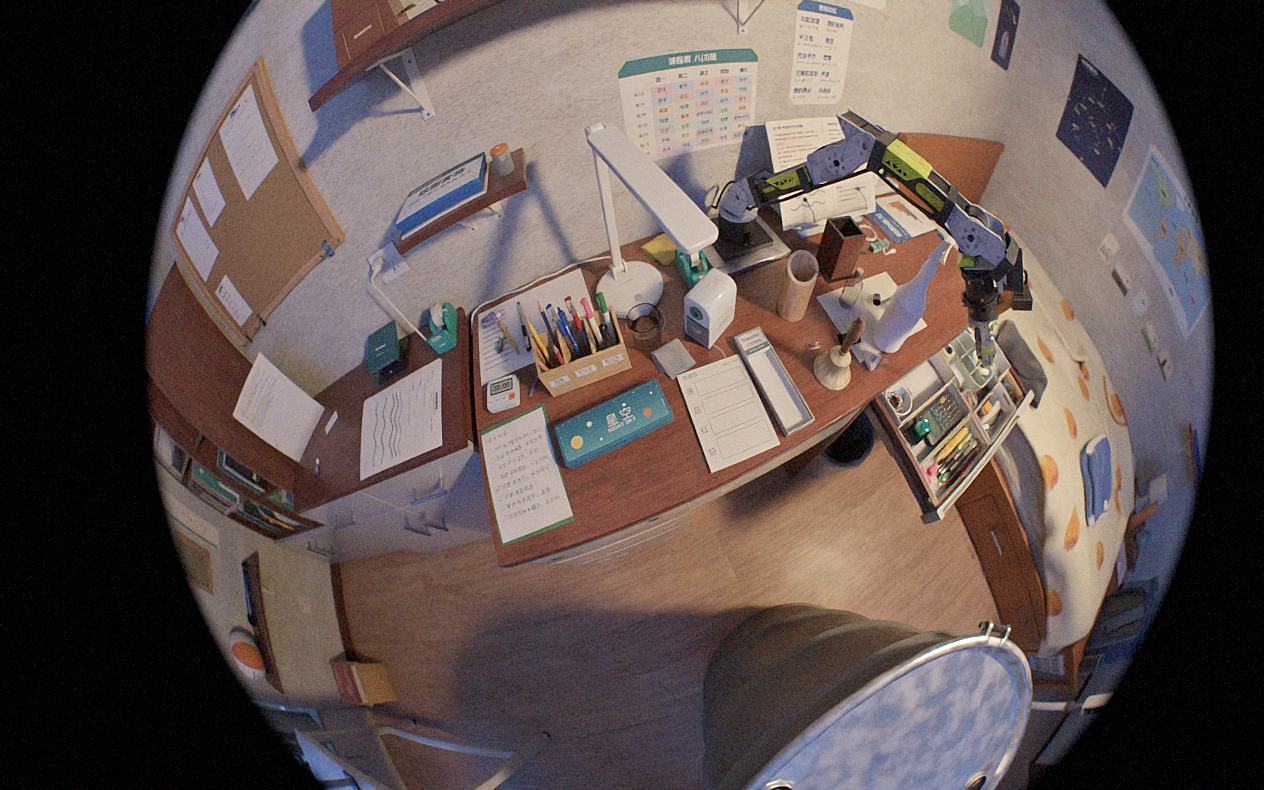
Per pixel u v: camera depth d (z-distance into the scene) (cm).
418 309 69.4
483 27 33.8
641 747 69.6
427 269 63.5
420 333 66.4
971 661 23.4
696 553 111.0
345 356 63.8
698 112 64.8
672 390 62.4
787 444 55.7
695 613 99.3
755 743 27.2
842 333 66.8
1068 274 89.6
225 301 22.9
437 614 92.9
